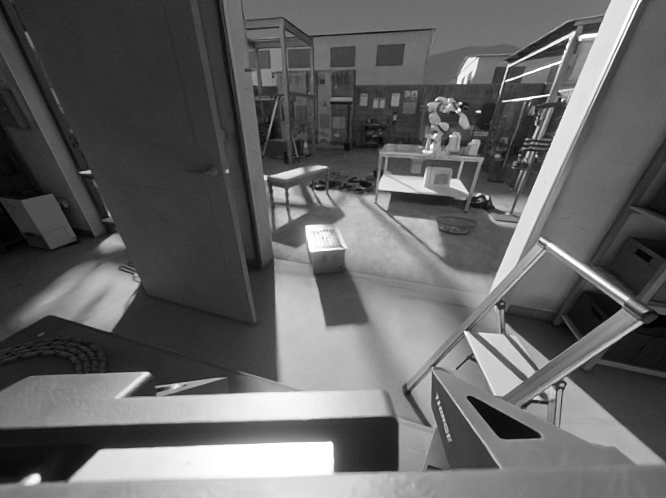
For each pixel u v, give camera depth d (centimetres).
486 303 102.3
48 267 237.3
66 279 221.1
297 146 821.2
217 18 152.2
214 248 151.8
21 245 274.2
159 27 100.7
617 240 149.2
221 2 146.3
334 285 218.8
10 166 269.1
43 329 56.6
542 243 87.0
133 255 182.4
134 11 100.8
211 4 149.6
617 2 115.8
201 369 48.4
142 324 176.2
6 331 169.1
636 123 123.5
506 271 184.3
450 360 154.0
